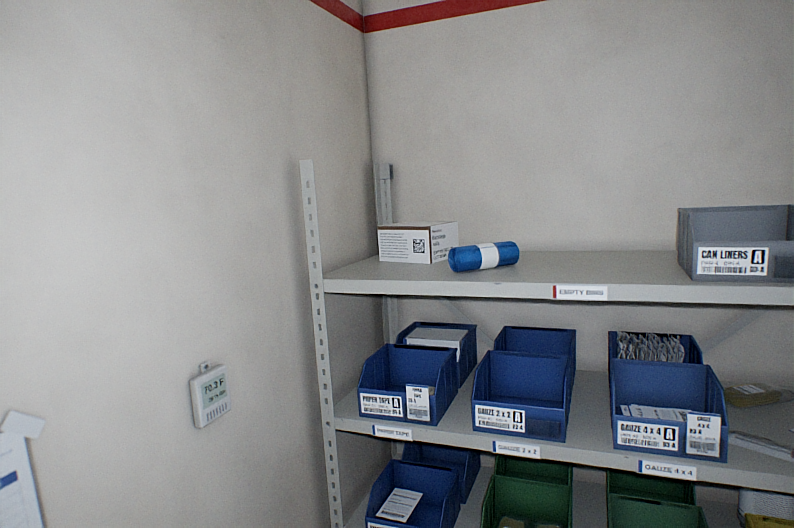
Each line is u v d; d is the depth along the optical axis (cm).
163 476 84.0
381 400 121.1
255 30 106.1
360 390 122.8
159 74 82.9
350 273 125.0
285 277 116.7
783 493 117.1
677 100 128.5
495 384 130.8
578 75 135.8
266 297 110.0
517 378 128.3
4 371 61.4
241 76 102.0
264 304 109.4
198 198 91.1
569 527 114.3
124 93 76.8
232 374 99.8
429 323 159.3
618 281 98.0
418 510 141.1
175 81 86.0
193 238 90.0
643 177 134.3
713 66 124.6
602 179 138.0
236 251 100.8
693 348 127.7
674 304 136.8
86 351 71.2
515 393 129.2
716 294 90.0
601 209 139.4
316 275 119.3
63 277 68.1
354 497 150.6
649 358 125.6
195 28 90.2
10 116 61.9
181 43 87.2
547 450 106.3
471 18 143.3
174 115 85.8
